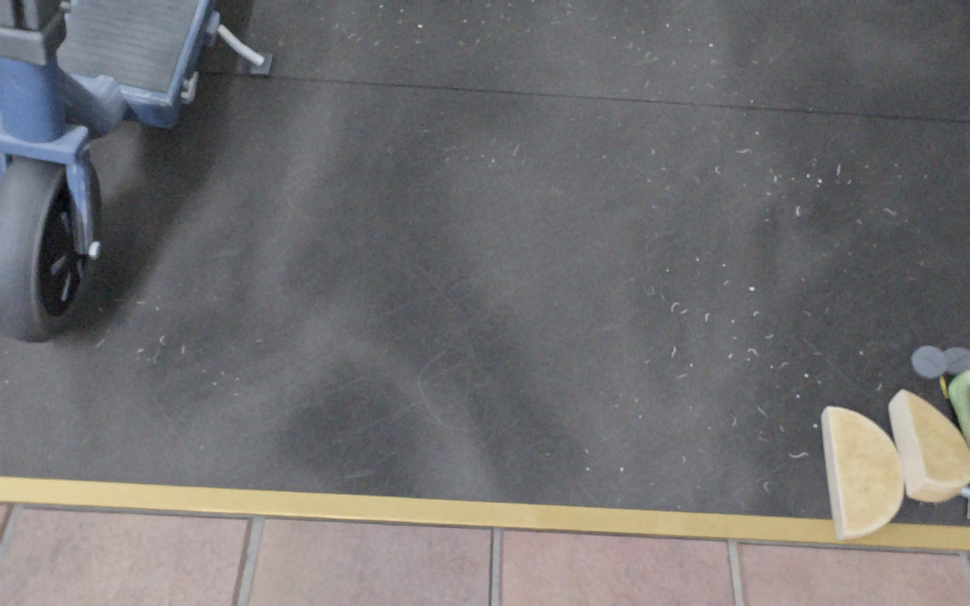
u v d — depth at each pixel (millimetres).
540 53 1187
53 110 728
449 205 1026
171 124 981
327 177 1040
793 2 1282
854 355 937
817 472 857
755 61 1202
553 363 911
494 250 991
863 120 1147
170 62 975
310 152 1062
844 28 1254
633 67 1181
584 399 889
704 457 860
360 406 871
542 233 1009
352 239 989
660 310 957
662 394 897
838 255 1015
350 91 1126
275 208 1009
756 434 877
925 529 829
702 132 1118
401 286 956
